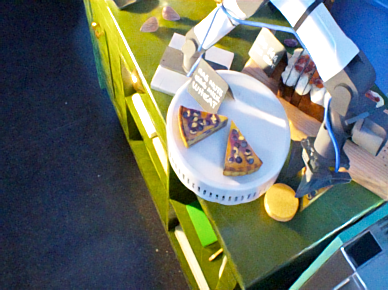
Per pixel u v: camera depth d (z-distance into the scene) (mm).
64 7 2559
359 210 921
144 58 1126
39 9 2535
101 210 1858
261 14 1254
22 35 2408
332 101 707
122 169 1977
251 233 876
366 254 456
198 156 824
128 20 1202
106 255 1751
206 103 878
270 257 850
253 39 1193
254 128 870
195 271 1490
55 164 1968
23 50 2346
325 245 1382
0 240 1756
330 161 777
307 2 672
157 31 1186
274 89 1044
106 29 1498
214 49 1138
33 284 1669
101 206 1869
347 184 955
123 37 1165
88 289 1672
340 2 1782
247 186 793
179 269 1739
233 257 845
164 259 1758
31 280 1677
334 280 493
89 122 2110
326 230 890
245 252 853
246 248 857
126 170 1976
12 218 1812
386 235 1882
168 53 1105
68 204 1864
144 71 1101
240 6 760
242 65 1135
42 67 2287
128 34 1171
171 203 1385
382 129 678
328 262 493
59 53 2351
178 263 1753
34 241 1763
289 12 698
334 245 468
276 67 1085
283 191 906
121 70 1478
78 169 1962
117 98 1833
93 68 2307
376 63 1773
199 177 797
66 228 1803
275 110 899
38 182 1912
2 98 2156
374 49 1724
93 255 1748
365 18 1661
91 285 1682
